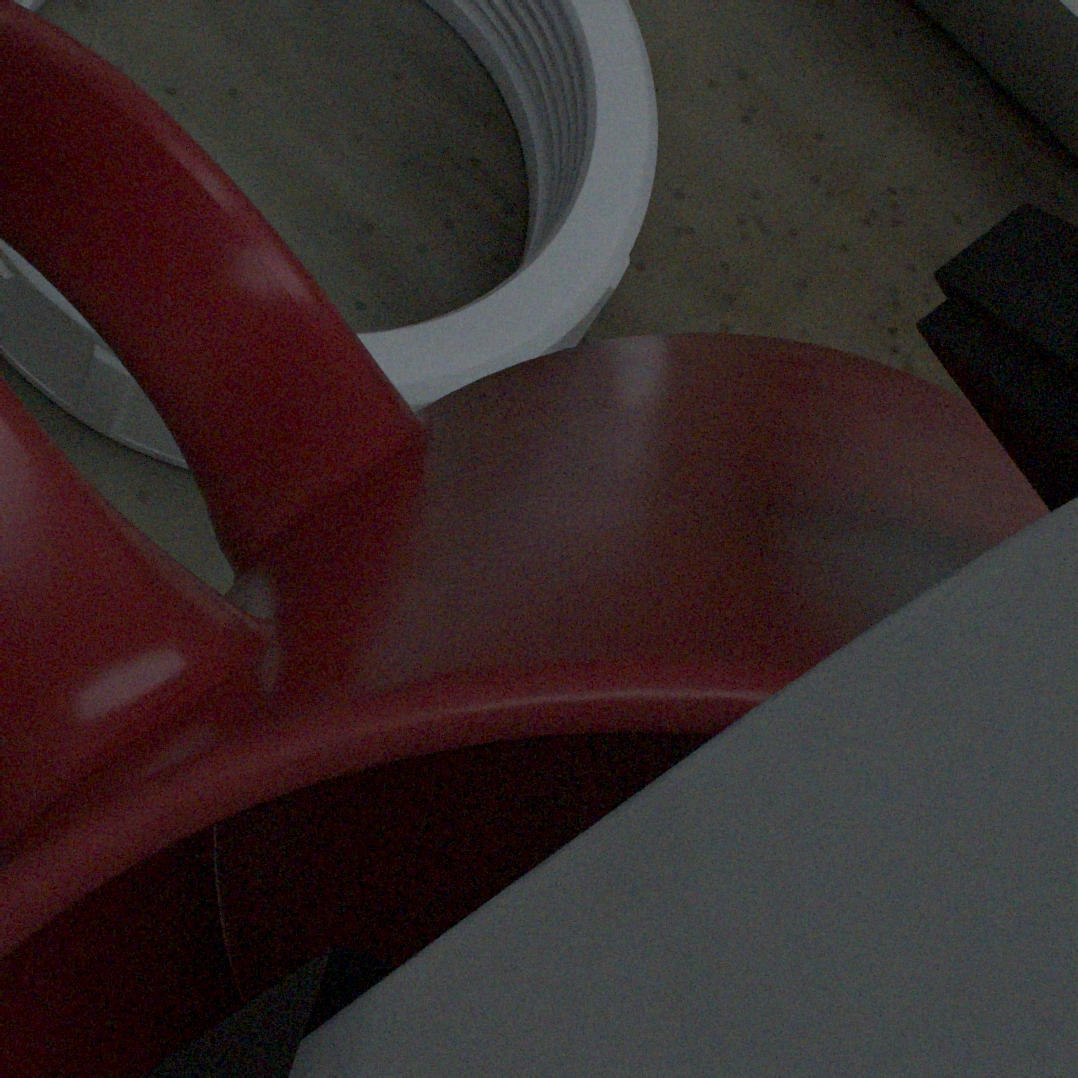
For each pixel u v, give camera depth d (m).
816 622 0.098
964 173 0.341
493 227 0.316
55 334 0.274
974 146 0.343
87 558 0.106
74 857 0.093
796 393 0.157
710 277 0.322
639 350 0.175
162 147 0.166
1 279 0.271
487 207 0.316
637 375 0.163
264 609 0.123
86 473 0.287
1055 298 0.098
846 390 0.163
